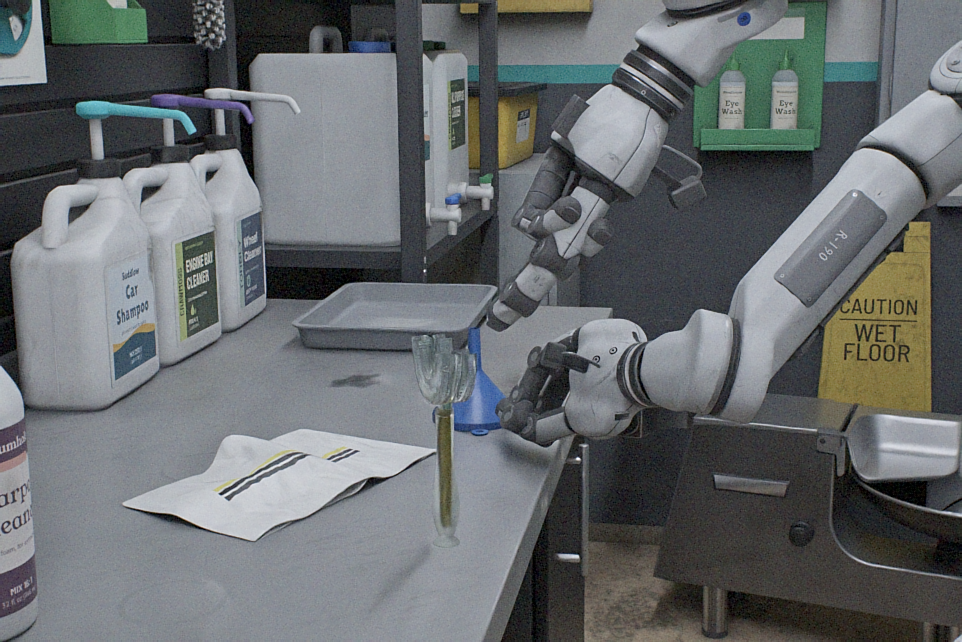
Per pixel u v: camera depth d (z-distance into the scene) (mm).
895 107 2988
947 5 2927
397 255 2090
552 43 3203
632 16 3157
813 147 3053
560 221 958
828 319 1125
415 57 1985
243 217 1854
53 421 1423
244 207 1861
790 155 3157
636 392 1151
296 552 1053
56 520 1131
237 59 2183
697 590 3136
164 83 1900
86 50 1668
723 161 3188
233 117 2061
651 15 3149
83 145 1665
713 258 3239
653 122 976
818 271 1096
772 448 2754
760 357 1062
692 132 3187
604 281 3298
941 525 2508
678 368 1095
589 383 1186
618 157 954
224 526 1102
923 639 2800
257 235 1920
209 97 1888
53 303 1430
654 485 3382
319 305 1845
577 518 1935
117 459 1291
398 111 2006
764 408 2869
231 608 952
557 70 3214
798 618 2987
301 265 2122
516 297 980
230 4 2039
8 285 1499
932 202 1159
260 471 1176
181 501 1135
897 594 2697
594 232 961
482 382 1386
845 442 2683
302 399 1495
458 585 986
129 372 1508
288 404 1476
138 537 1090
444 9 3233
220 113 1904
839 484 2806
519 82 3063
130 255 1504
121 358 1485
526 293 978
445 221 2231
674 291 3272
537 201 1012
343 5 2700
